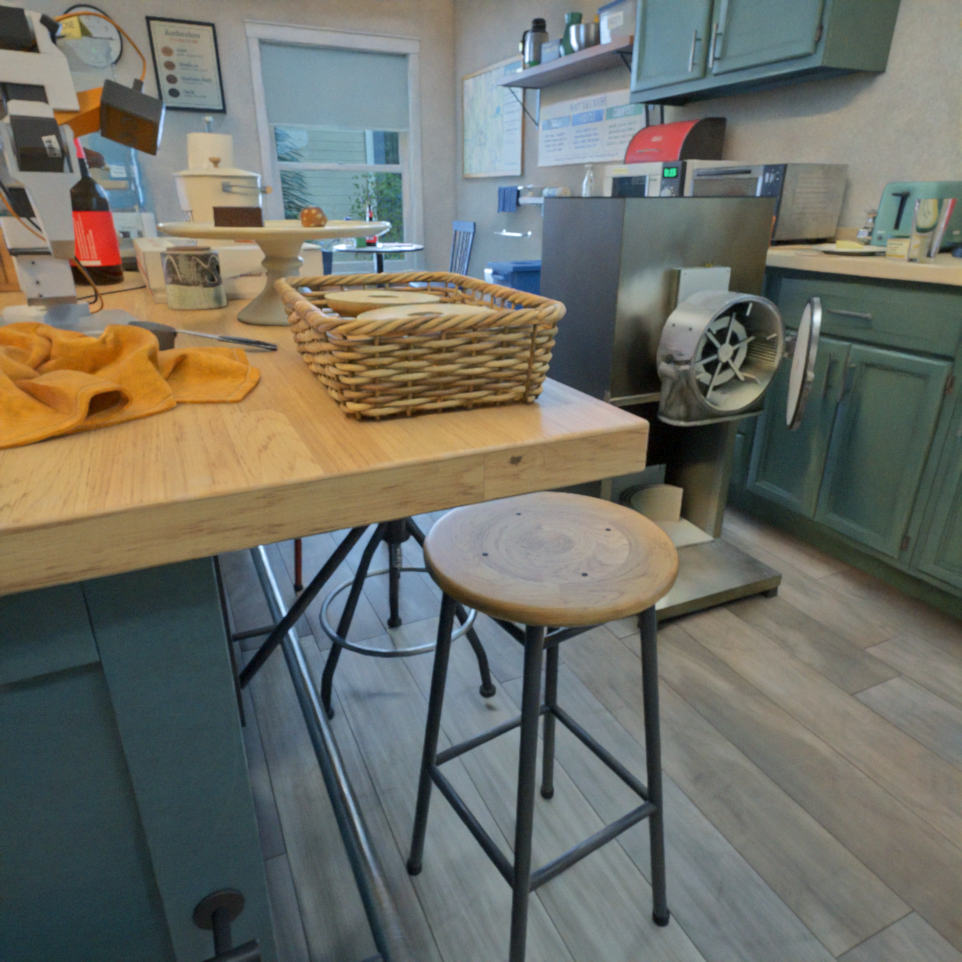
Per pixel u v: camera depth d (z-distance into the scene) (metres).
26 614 0.377
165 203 4.652
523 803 0.829
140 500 0.353
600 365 1.783
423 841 1.129
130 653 0.410
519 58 4.259
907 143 2.264
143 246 1.058
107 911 0.477
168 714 0.435
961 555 1.741
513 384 0.499
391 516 0.417
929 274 1.669
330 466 0.398
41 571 0.342
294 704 1.541
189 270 0.929
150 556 0.363
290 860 1.181
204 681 0.438
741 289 1.820
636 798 1.302
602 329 1.749
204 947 0.516
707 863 1.177
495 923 1.079
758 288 1.843
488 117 4.752
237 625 1.825
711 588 1.868
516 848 0.851
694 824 1.249
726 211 1.711
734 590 1.875
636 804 1.289
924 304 1.716
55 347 0.556
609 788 1.324
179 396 0.528
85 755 0.430
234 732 0.461
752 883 1.144
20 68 0.491
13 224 0.679
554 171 4.153
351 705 1.537
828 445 2.035
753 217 1.752
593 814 1.268
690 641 1.763
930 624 1.839
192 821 0.472
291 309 0.594
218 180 1.502
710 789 1.323
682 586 1.877
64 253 0.525
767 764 1.382
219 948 0.476
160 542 0.362
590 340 1.807
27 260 0.696
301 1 4.583
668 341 1.661
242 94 4.622
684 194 2.688
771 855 1.193
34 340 0.555
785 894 1.127
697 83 2.635
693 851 1.198
